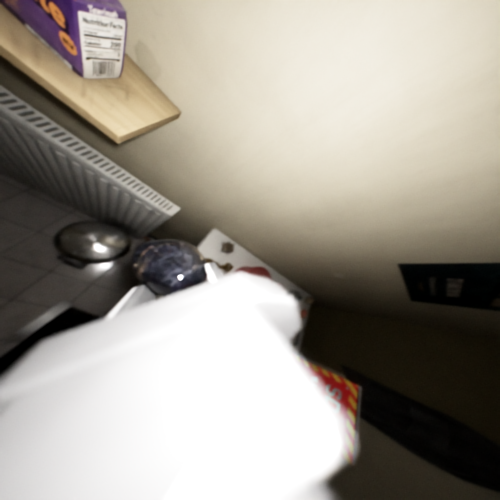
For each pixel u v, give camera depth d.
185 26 0.191
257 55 0.194
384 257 0.471
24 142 0.390
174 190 0.509
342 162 0.272
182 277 0.107
